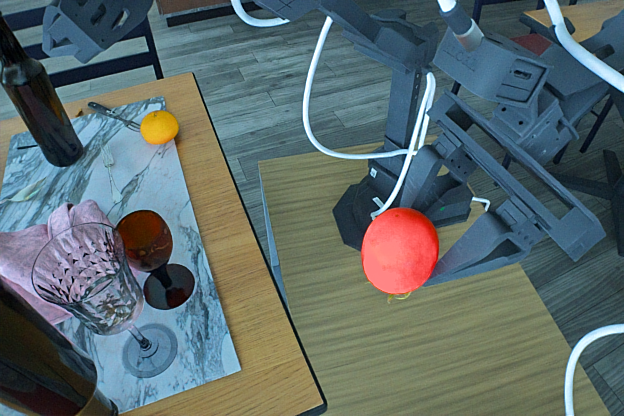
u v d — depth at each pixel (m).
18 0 3.169
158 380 0.450
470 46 0.185
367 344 0.682
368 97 2.125
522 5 3.070
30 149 0.721
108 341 0.480
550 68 0.190
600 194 1.633
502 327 0.699
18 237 0.543
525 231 0.242
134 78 2.259
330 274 0.775
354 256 0.803
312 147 1.854
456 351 0.671
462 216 0.861
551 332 0.690
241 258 0.569
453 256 0.263
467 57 0.191
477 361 0.659
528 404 0.608
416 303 0.734
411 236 0.260
